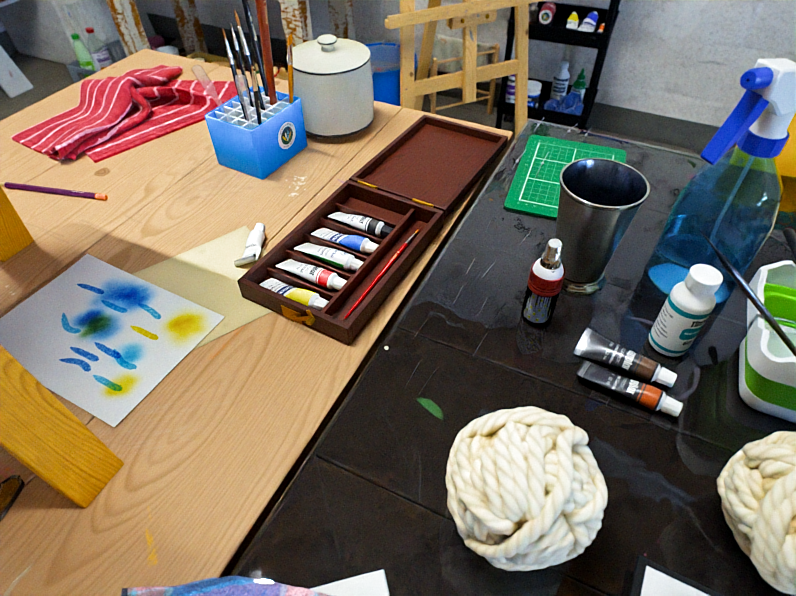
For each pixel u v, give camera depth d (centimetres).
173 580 39.2
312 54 75.0
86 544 41.0
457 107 240.0
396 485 41.4
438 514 40.2
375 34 241.6
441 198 68.9
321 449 43.5
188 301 58.1
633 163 71.7
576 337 51.3
